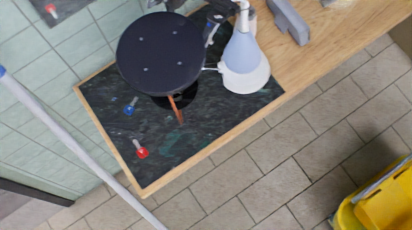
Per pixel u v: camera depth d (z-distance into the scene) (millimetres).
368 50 2050
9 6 752
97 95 1095
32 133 1182
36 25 838
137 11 1011
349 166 1893
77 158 1524
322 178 1884
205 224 1854
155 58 790
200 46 792
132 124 1067
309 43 1108
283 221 1839
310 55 1098
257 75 1053
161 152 1042
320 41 1108
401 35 1668
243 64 974
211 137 1047
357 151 1910
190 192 1897
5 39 815
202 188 1900
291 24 1030
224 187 1896
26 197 1928
